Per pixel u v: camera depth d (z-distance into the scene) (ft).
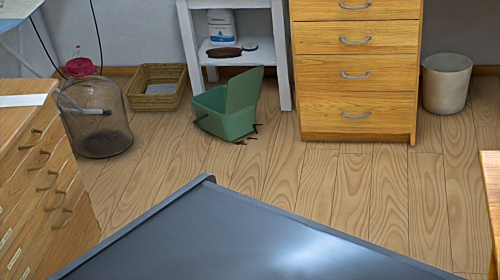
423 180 10.024
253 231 4.152
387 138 10.828
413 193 9.804
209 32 11.862
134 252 4.081
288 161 10.646
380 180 10.097
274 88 12.481
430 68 11.436
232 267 3.919
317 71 10.007
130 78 13.187
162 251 4.070
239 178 10.389
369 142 10.894
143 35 12.709
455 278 3.729
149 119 11.941
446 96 11.108
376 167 10.357
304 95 10.307
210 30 11.803
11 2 9.574
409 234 9.131
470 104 11.560
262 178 10.346
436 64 11.435
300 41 9.725
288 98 11.659
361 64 9.840
